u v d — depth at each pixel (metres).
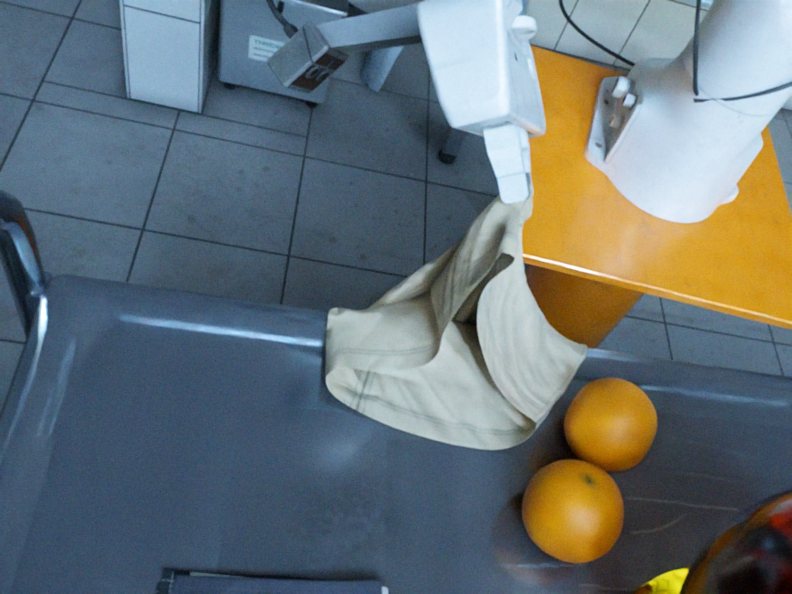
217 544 0.484
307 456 0.533
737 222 0.836
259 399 0.547
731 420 0.652
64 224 1.509
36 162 1.574
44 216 1.507
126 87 1.712
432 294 0.577
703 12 2.180
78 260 1.472
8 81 1.673
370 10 0.517
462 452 0.567
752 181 0.886
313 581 0.479
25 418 0.489
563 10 0.815
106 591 0.453
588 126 0.861
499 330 0.558
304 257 1.620
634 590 0.538
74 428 0.501
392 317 0.600
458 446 0.569
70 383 0.517
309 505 0.514
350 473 0.534
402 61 2.077
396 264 1.675
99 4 1.885
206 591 0.458
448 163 1.891
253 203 1.665
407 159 1.869
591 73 0.921
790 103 2.444
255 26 1.675
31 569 0.449
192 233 1.578
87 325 0.542
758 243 0.825
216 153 1.716
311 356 0.578
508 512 0.550
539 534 0.508
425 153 1.898
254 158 1.738
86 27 1.829
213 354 0.558
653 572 0.553
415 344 0.590
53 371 0.513
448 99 0.403
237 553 0.484
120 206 1.568
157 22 1.570
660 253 0.775
